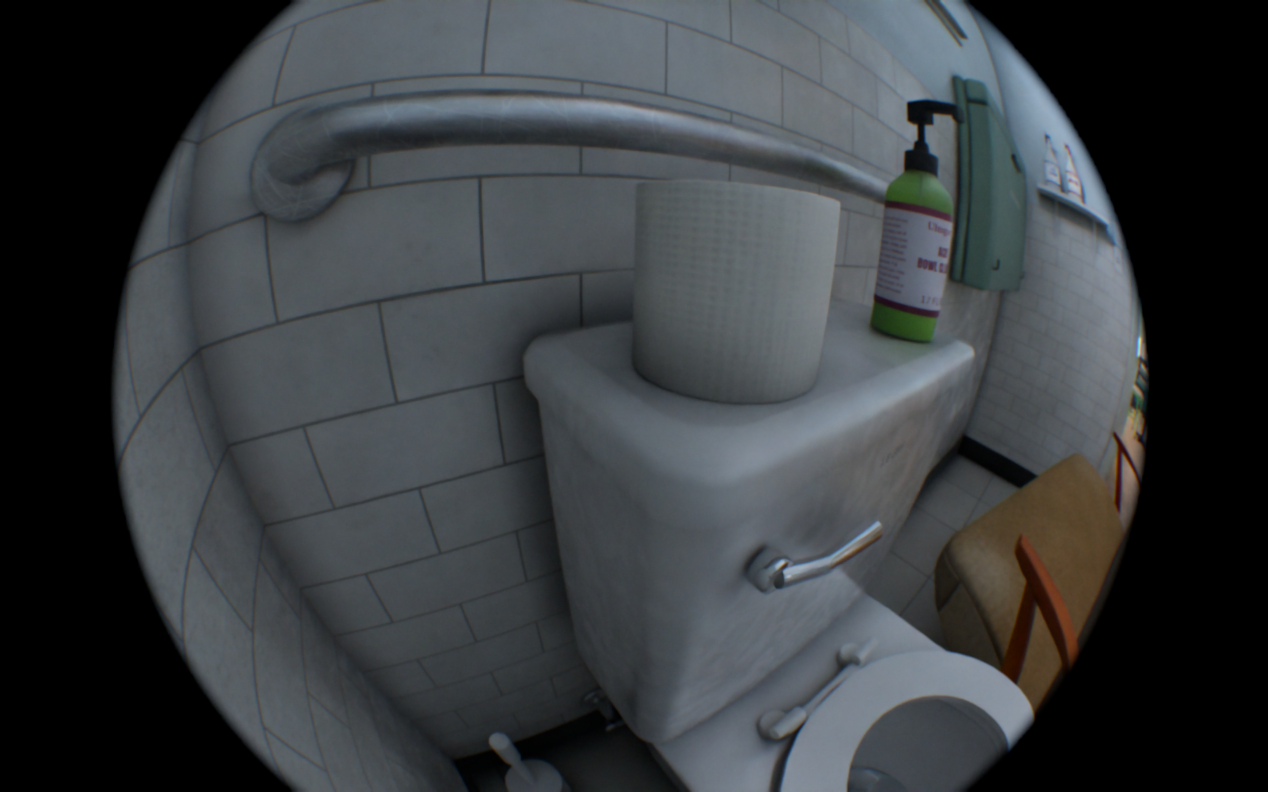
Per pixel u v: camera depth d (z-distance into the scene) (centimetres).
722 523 16.2
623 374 22.7
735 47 29.7
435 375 28.6
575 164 27.9
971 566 55.7
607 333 29.5
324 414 24.7
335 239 21.2
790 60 33.2
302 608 25.5
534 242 28.9
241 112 12.5
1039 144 79.5
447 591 36.1
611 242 32.1
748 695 38.0
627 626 25.2
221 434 19.6
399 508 30.5
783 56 32.5
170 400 12.4
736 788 27.3
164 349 11.8
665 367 20.6
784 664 41.4
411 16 16.6
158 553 7.4
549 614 45.1
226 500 18.2
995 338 133.1
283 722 12.0
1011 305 122.5
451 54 19.7
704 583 19.2
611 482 21.3
